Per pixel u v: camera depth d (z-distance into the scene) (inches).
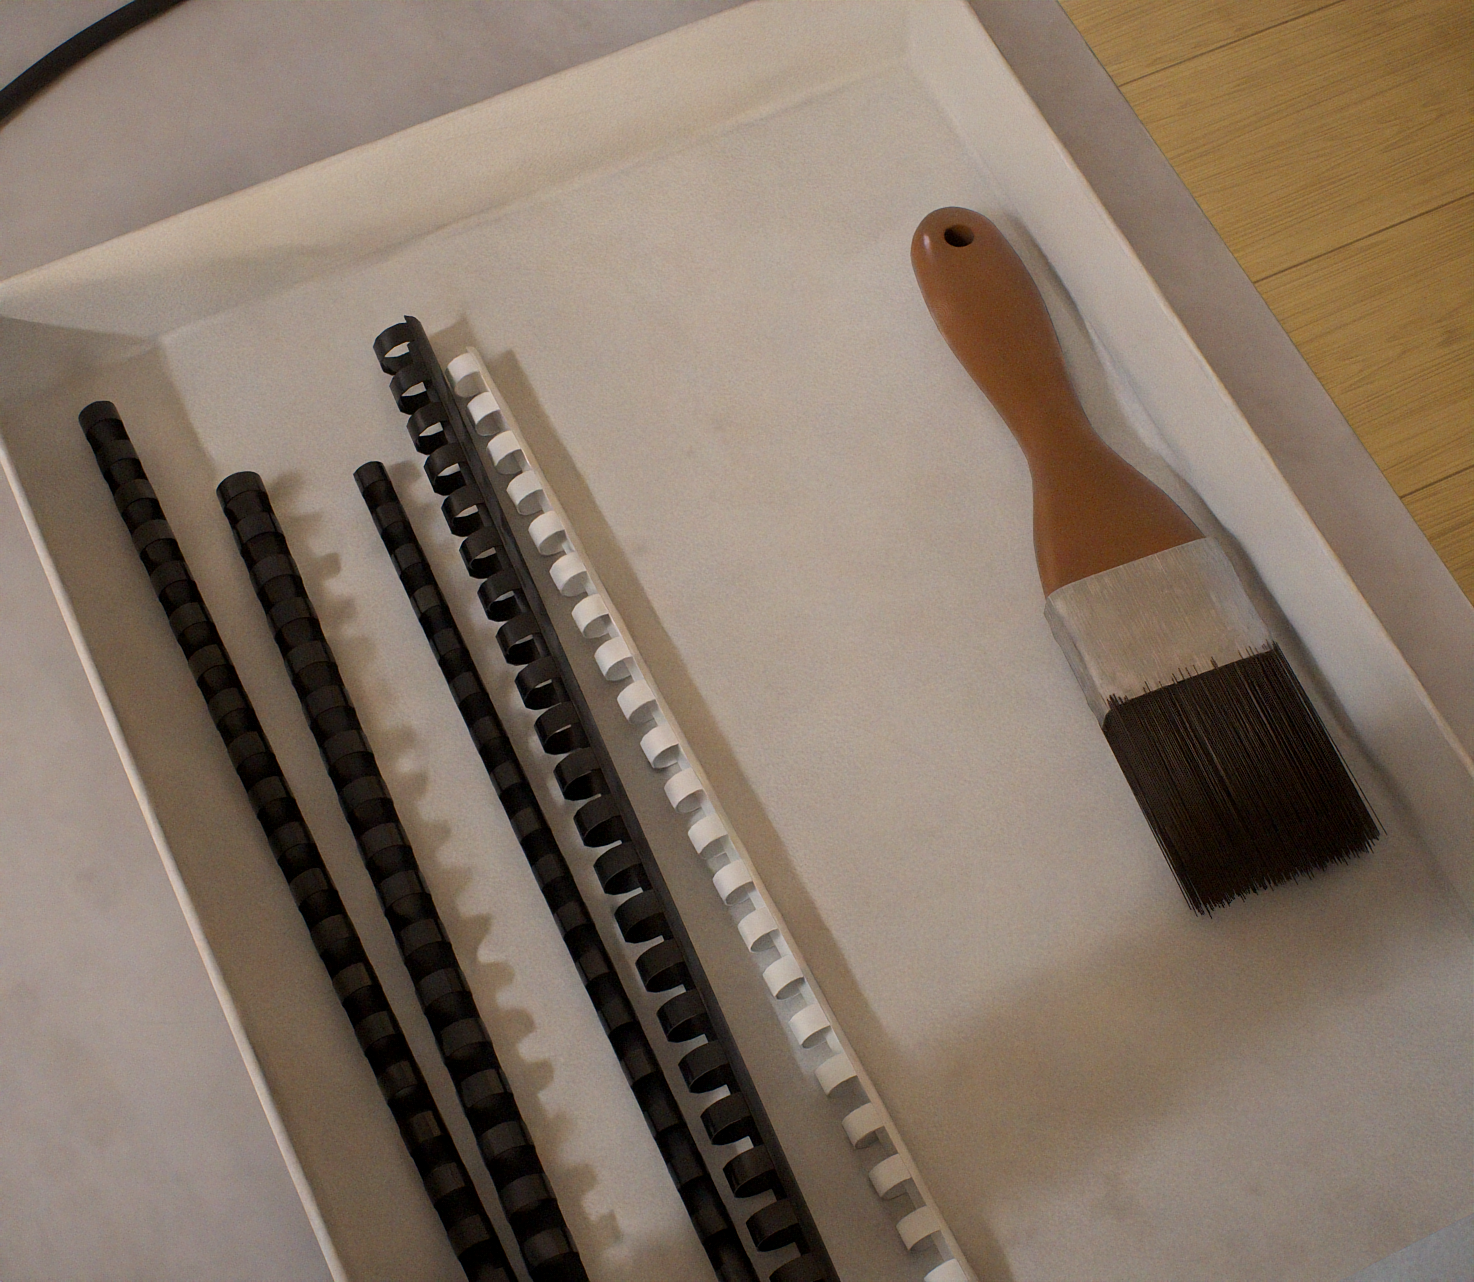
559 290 31.89
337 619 29.83
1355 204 77.01
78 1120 27.28
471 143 31.24
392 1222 26.67
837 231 32.29
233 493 29.94
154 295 30.90
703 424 31.02
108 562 30.17
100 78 33.55
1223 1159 26.97
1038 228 31.91
